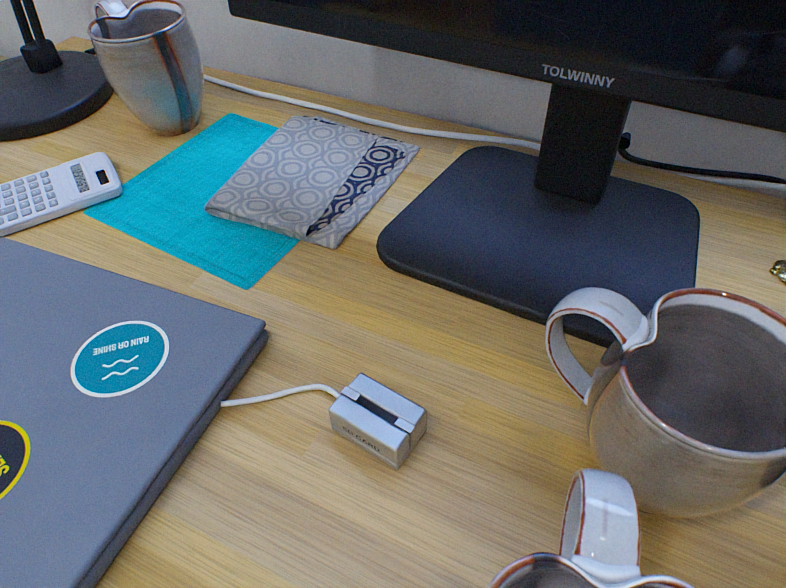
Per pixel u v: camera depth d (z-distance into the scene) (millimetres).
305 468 327
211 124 583
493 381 363
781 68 291
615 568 191
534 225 446
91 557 276
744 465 218
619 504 197
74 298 392
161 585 287
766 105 305
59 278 406
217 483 323
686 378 308
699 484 233
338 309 408
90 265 415
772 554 288
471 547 295
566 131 427
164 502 316
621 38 318
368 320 400
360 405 324
